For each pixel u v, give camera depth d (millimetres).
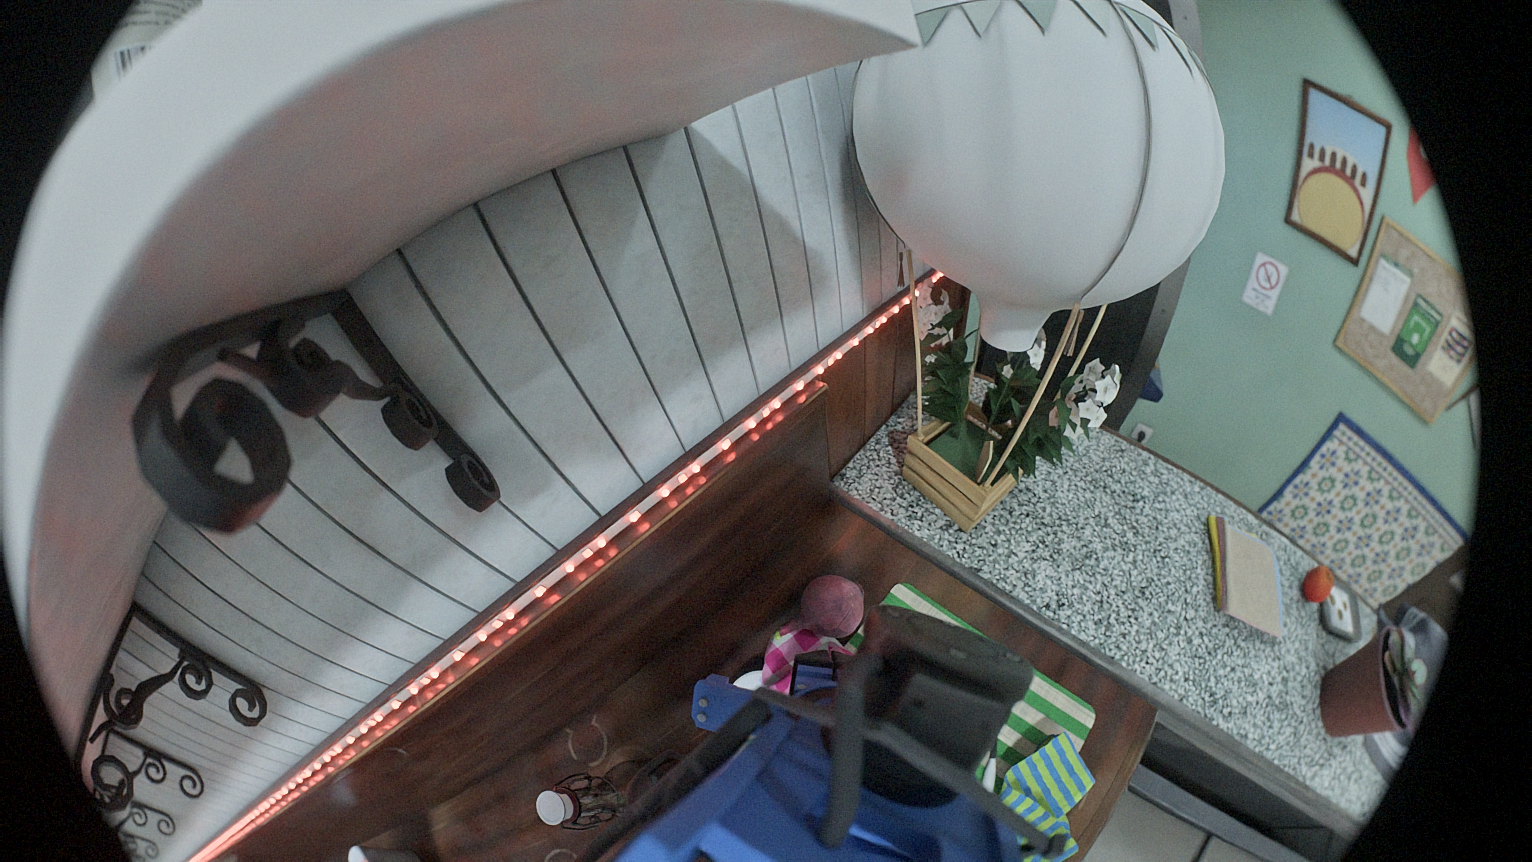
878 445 531
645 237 188
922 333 367
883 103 138
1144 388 505
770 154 211
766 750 65
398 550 154
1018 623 286
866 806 51
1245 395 432
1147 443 923
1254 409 403
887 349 461
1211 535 202
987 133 102
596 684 318
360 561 136
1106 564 276
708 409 286
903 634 75
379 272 103
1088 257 113
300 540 103
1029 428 260
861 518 452
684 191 189
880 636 80
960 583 345
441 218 106
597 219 165
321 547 114
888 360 477
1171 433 798
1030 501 379
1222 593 146
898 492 459
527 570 229
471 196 102
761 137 200
